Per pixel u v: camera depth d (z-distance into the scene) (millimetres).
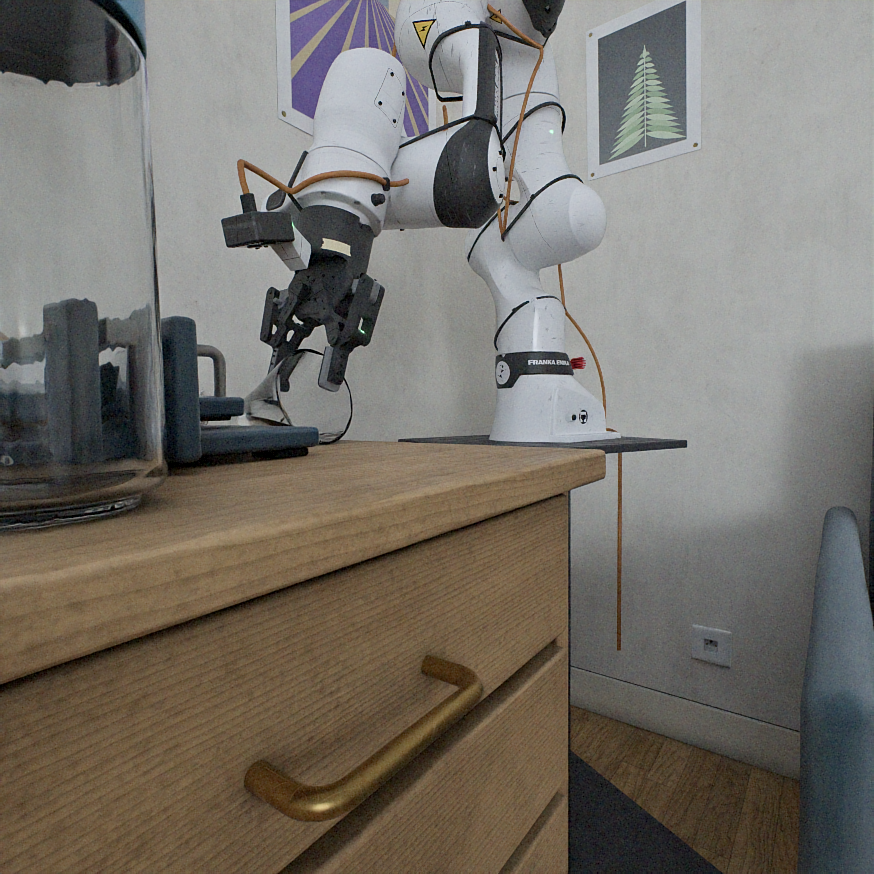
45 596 113
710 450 1229
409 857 239
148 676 145
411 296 1240
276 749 180
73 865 132
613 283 1336
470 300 1437
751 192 1152
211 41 836
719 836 1013
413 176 573
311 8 987
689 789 1137
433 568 248
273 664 178
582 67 1350
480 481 252
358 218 511
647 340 1297
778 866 946
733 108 1163
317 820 157
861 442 1068
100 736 136
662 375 1281
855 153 1047
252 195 455
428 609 245
